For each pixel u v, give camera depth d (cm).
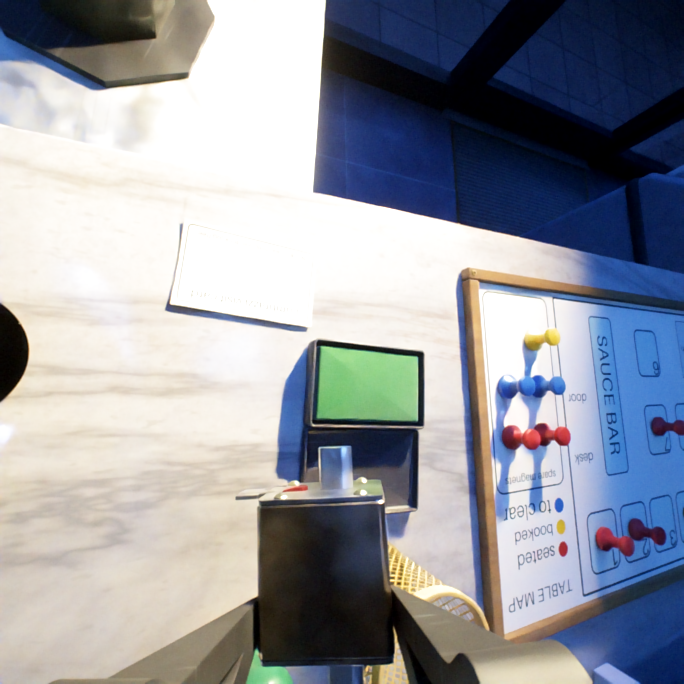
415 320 31.1
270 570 12.1
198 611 21.8
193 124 39.5
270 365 25.5
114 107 36.5
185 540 22.0
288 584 12.0
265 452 24.6
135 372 22.1
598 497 36.6
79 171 22.4
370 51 129.8
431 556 28.7
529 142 178.8
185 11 40.0
